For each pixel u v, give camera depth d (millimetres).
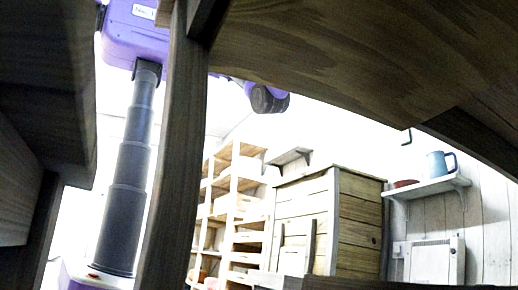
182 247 313
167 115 366
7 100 167
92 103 197
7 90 153
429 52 166
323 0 210
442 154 581
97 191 4001
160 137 397
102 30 1150
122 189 997
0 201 211
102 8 1157
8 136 202
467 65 132
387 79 243
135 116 1081
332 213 1017
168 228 322
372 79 260
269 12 261
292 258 1253
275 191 1601
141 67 1201
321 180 1154
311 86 338
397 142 918
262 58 335
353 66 262
